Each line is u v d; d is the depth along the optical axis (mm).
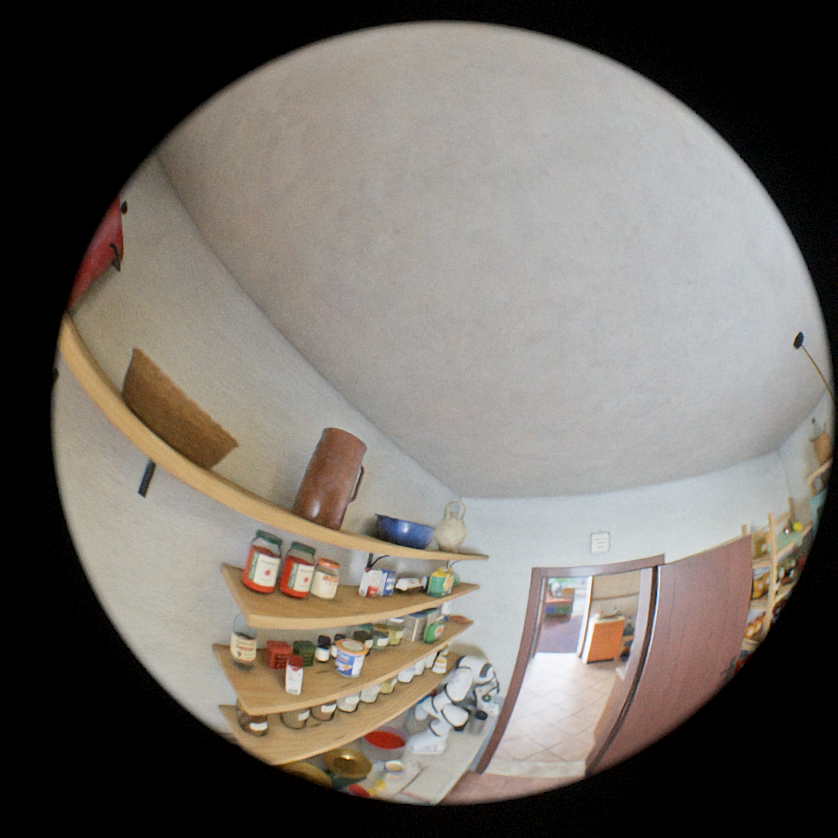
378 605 493
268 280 380
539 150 140
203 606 161
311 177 192
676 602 441
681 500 845
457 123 124
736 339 197
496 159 171
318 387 666
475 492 1483
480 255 318
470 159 178
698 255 144
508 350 482
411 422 826
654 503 963
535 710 693
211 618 160
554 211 221
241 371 420
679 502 848
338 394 745
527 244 282
